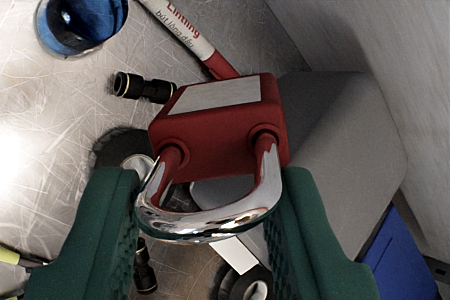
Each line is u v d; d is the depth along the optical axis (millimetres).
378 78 394
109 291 64
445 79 332
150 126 109
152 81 325
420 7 286
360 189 321
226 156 111
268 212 74
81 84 303
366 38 357
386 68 374
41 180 296
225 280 416
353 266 67
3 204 280
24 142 284
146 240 359
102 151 303
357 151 310
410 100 389
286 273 71
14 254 278
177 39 346
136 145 319
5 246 284
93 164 303
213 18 364
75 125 306
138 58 328
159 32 335
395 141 344
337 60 413
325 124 300
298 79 366
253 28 393
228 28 376
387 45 347
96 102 313
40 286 60
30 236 296
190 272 393
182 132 109
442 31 290
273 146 96
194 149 111
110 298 65
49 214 303
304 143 295
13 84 272
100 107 316
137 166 343
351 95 309
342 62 410
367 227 337
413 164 484
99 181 87
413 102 389
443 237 596
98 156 302
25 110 281
